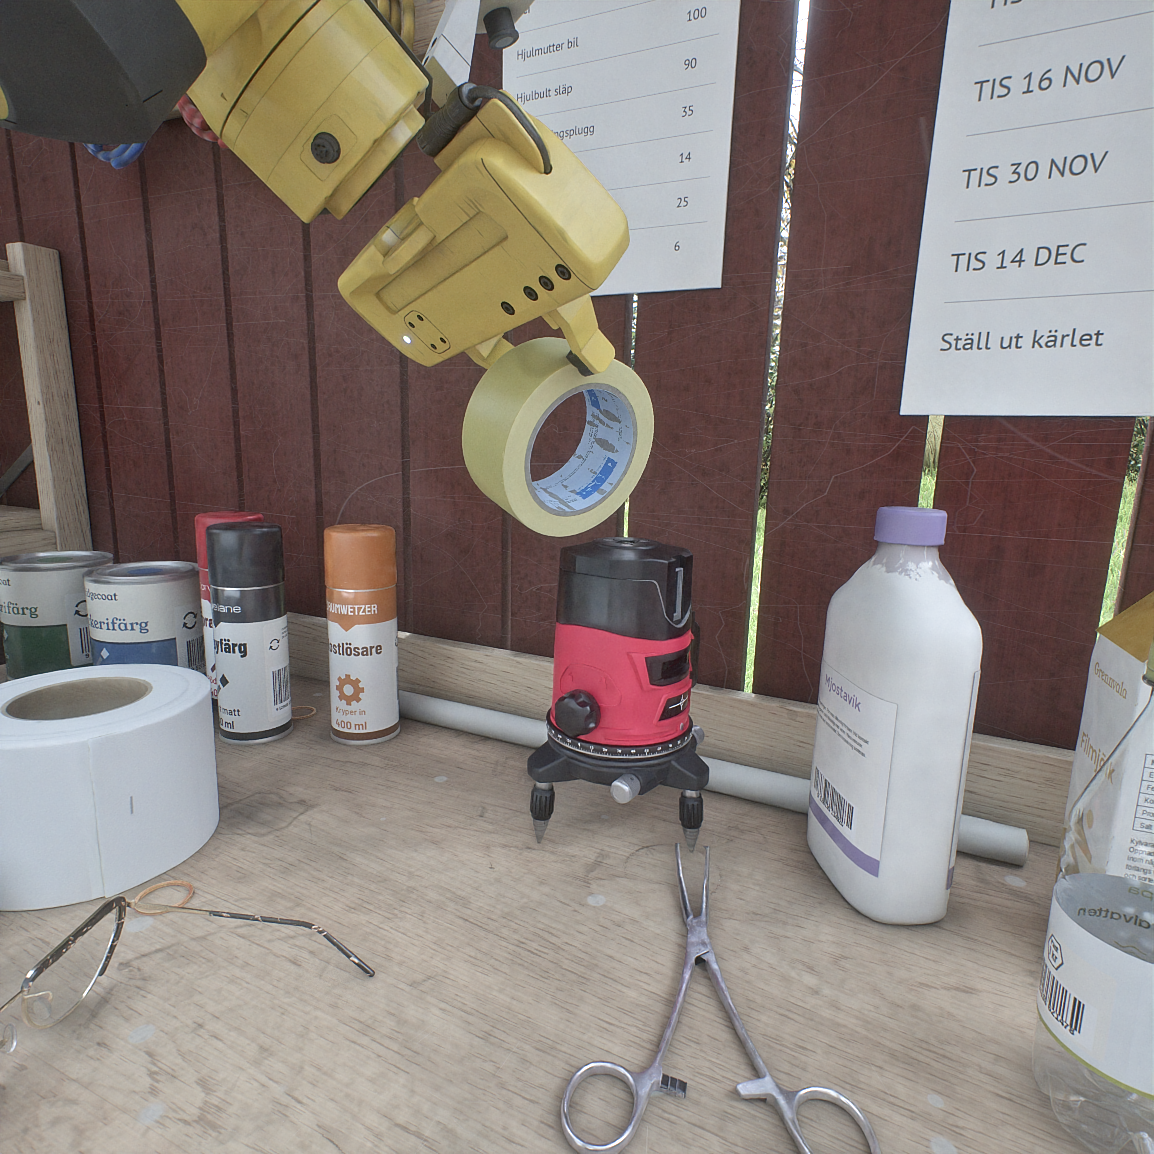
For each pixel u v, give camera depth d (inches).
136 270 35.82
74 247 37.50
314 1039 14.13
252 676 26.40
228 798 23.01
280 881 18.91
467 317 15.67
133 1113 12.62
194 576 31.11
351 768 25.19
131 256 35.81
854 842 18.07
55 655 32.15
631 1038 14.32
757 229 23.15
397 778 24.55
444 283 15.07
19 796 17.06
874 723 17.24
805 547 24.09
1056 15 19.12
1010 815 21.95
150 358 36.45
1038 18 19.28
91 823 17.72
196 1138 12.20
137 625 29.64
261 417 33.85
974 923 18.06
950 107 20.37
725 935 17.30
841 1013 15.11
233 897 18.24
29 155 37.78
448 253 14.30
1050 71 19.34
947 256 20.95
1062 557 21.04
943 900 17.68
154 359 36.33
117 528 39.83
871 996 15.59
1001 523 21.55
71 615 32.21
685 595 20.04
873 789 17.39
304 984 15.48
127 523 39.39
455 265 14.51
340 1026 14.44
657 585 18.87
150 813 18.61
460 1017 14.71
